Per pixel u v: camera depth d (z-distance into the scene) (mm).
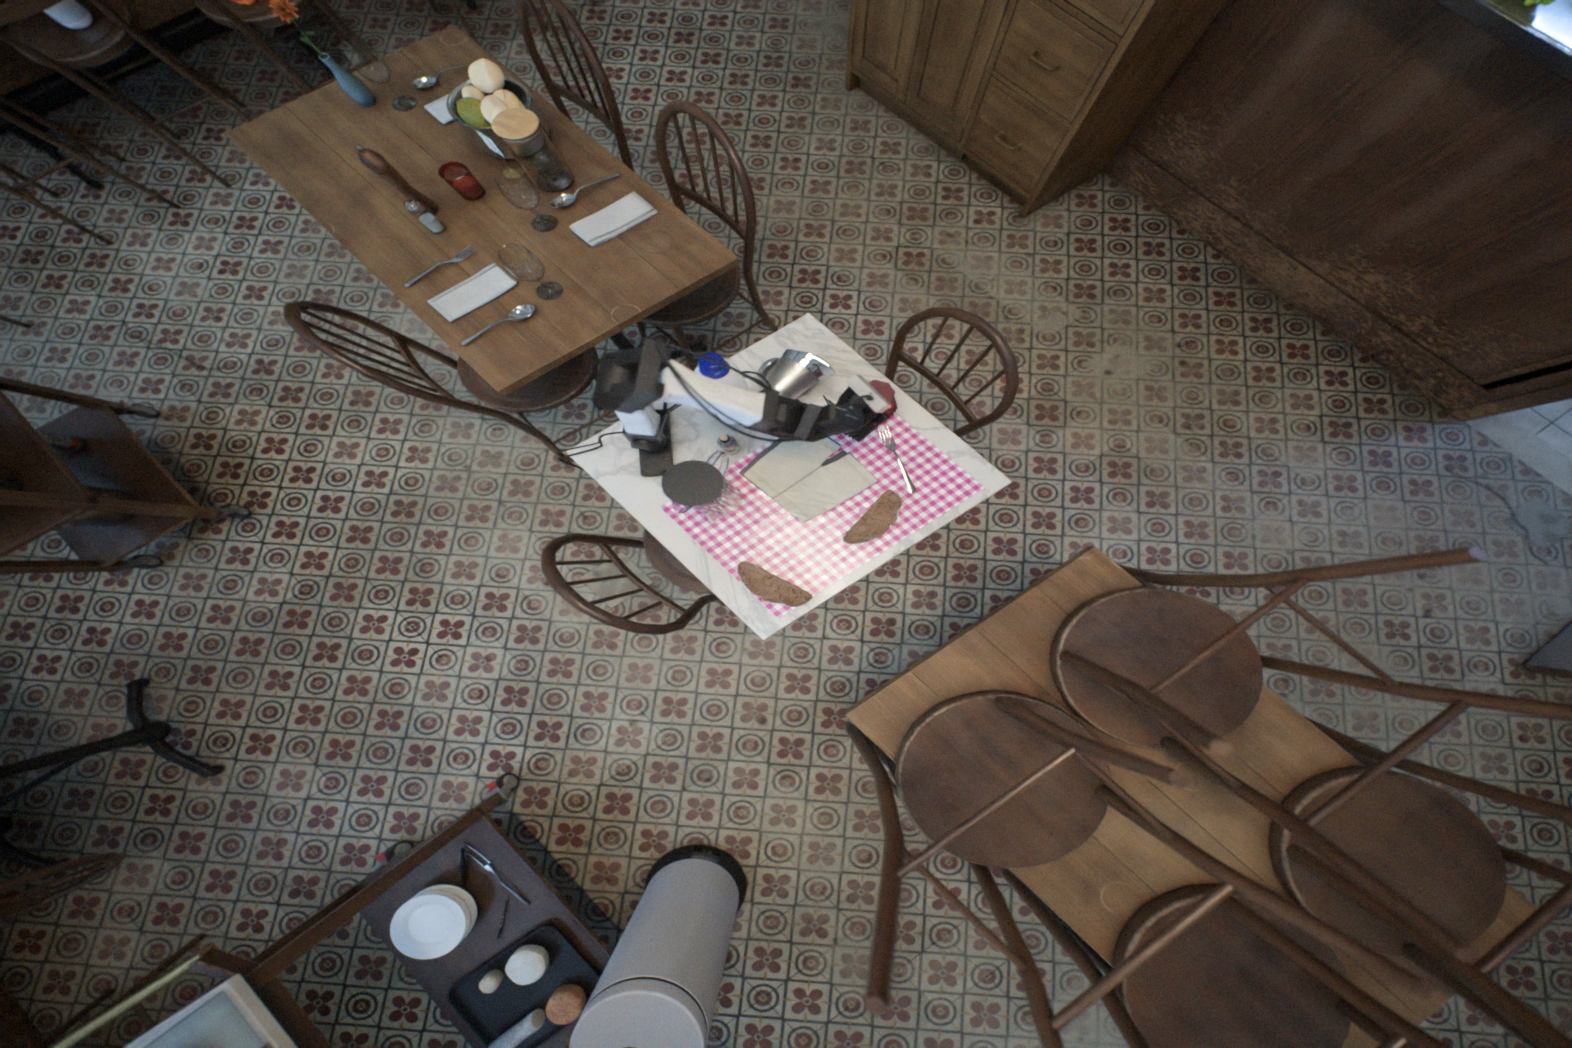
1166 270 1942
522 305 1091
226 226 1993
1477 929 847
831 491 1015
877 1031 1487
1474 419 1827
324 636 1701
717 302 1420
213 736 1644
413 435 1831
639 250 1127
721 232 1980
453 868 1378
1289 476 1790
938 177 2022
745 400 707
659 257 1124
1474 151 1316
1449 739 1628
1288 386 1853
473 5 2171
